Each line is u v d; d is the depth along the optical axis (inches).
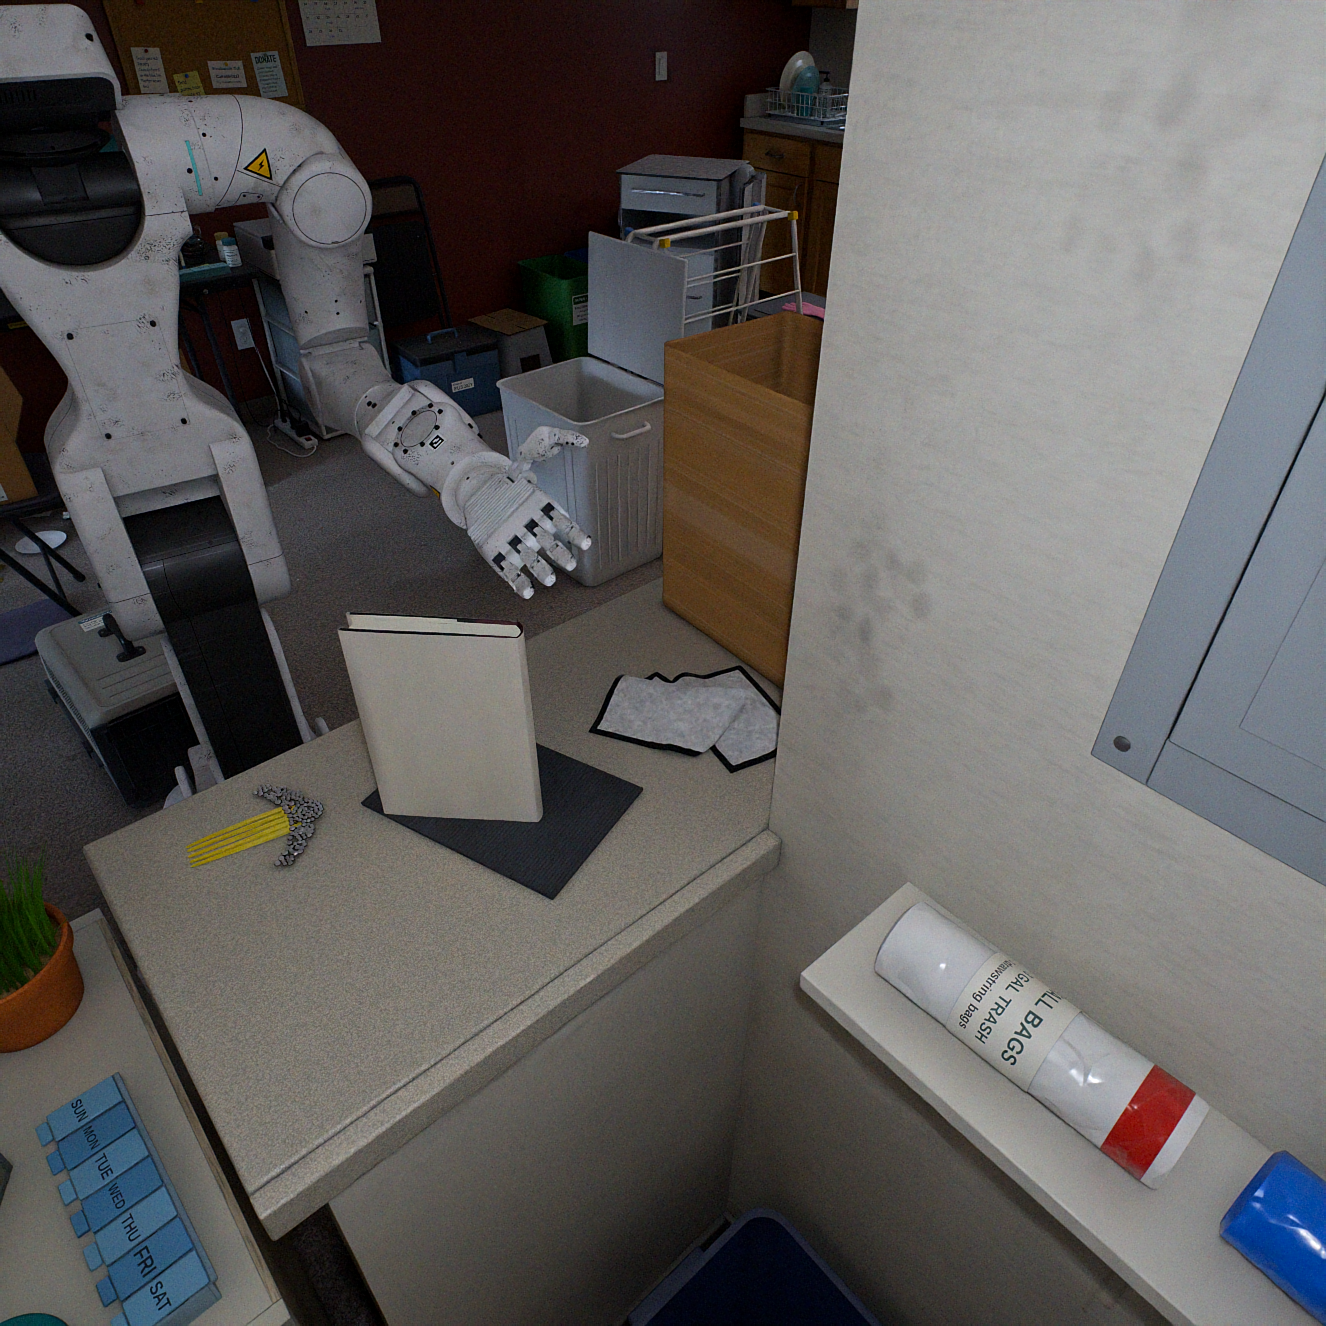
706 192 144.71
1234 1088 23.00
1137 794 21.74
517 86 157.21
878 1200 39.67
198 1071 26.80
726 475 38.23
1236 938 21.26
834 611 27.11
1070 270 18.13
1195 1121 20.99
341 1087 26.44
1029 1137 23.09
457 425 34.06
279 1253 35.54
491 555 31.28
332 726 92.97
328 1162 24.80
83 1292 25.78
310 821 34.35
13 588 112.81
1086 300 18.13
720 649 43.16
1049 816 24.03
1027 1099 23.85
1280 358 15.90
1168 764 20.63
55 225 33.00
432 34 144.53
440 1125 28.87
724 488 38.66
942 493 22.54
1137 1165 21.30
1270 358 16.01
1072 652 21.54
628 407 113.74
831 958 27.18
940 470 22.32
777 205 187.02
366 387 40.56
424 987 29.01
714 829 34.29
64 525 125.22
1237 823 19.94
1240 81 14.92
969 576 22.92
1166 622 19.35
